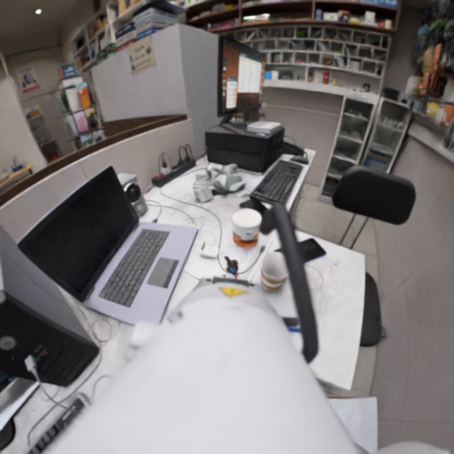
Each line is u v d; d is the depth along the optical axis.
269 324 0.060
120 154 0.603
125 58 0.741
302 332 0.056
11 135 1.526
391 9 0.540
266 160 0.791
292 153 1.021
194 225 0.563
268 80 1.568
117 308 0.340
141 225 0.547
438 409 0.232
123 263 0.435
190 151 0.891
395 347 0.642
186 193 0.712
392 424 0.362
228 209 0.621
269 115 1.962
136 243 0.488
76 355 0.226
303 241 0.487
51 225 0.271
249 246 0.483
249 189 0.721
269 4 0.956
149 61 0.704
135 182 0.535
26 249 0.219
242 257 0.464
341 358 0.266
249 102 0.815
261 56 0.704
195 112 0.881
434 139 0.695
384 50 0.846
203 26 1.490
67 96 0.955
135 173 0.699
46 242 0.260
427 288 0.593
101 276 0.401
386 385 0.547
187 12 1.264
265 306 0.081
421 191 0.853
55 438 0.129
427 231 0.719
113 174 0.432
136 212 0.578
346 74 1.244
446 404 0.217
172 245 0.480
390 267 1.042
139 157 0.686
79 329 0.271
